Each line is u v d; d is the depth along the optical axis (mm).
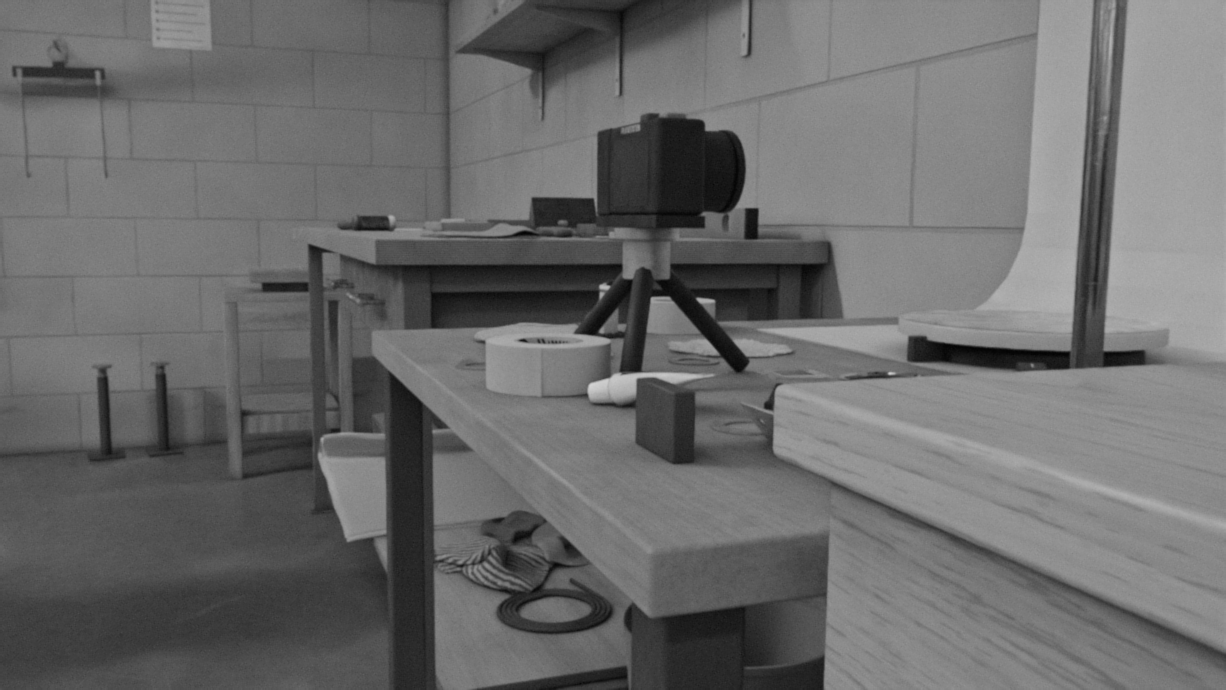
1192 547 166
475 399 609
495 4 3538
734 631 357
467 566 2057
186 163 3999
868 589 273
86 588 2514
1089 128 447
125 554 2771
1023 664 220
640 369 637
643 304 663
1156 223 961
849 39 1546
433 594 1480
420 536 980
